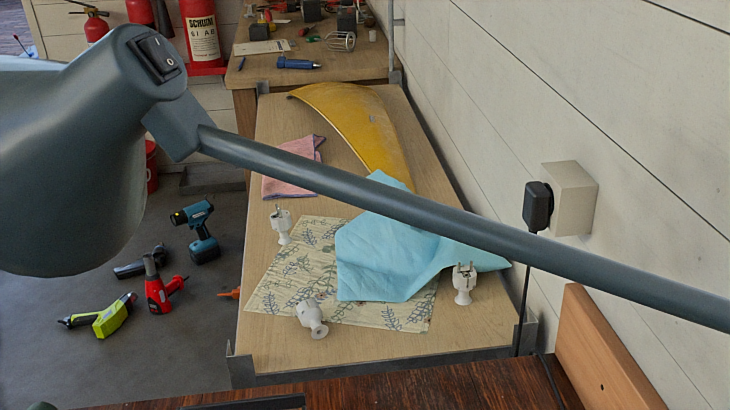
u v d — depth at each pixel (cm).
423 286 100.1
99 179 30.0
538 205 69.9
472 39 112.0
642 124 58.0
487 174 110.3
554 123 78.5
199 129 28.5
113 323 220.6
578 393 73.8
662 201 55.9
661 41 53.7
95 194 30.3
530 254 25.7
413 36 168.8
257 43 217.4
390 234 103.8
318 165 27.6
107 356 211.2
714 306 24.5
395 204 26.7
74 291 243.9
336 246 108.6
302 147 142.9
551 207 70.3
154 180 311.9
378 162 132.5
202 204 248.5
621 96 61.4
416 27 163.4
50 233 29.9
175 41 298.4
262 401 39.1
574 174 70.1
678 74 51.8
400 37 190.3
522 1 85.6
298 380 86.1
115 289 244.0
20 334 222.7
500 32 96.1
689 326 53.5
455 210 26.6
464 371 78.3
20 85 28.6
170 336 218.8
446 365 79.3
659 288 24.9
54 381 201.9
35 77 28.8
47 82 28.5
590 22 66.4
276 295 99.5
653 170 56.9
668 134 54.0
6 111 28.1
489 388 75.7
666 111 54.0
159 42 27.4
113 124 27.9
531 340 87.4
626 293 25.2
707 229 49.8
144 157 33.5
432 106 152.3
